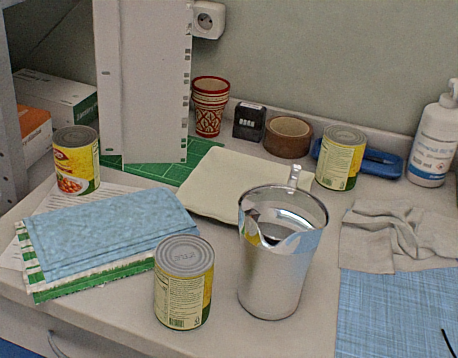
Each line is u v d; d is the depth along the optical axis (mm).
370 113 1035
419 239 781
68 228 784
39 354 839
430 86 965
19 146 881
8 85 817
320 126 1074
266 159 1020
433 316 698
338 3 958
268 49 1055
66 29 1229
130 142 957
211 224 845
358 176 982
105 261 734
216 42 1092
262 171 967
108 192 905
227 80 1055
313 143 1080
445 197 936
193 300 632
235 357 633
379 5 932
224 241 811
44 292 700
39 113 1048
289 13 1002
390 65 975
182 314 643
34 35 1275
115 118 896
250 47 1068
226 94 1026
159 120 938
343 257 787
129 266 744
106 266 732
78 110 1134
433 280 756
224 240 813
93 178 888
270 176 956
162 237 782
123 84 893
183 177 951
